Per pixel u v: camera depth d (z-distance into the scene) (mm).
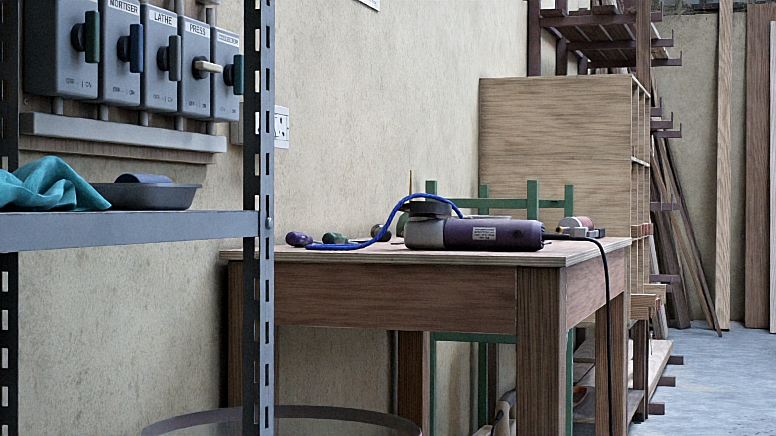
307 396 2540
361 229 2891
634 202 4258
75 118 1572
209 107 1901
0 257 1449
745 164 8809
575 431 4545
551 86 4075
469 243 2089
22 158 1530
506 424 2713
